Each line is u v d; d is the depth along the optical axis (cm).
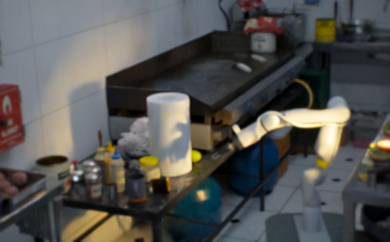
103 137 392.4
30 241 337.4
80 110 368.1
